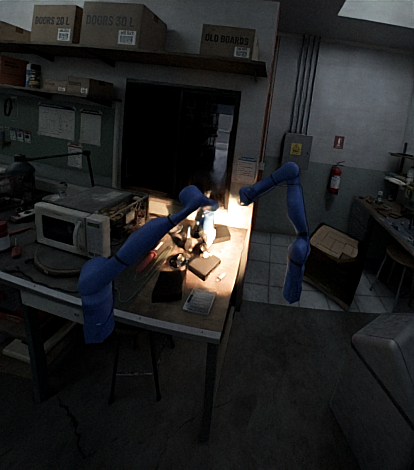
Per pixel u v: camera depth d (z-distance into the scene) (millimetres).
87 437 661
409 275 1968
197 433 726
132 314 635
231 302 1349
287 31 2341
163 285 757
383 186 2535
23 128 1335
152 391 849
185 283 825
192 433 723
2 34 1050
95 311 509
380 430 623
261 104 1280
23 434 651
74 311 639
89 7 991
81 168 1345
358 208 2326
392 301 1656
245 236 1262
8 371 720
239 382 962
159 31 1167
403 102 2432
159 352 1048
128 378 881
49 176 1378
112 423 707
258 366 1061
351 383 788
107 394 795
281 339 1250
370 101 2444
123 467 613
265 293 1639
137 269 819
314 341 1255
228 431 748
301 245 805
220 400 865
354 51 2396
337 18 1900
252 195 915
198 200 712
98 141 1320
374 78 2417
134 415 745
